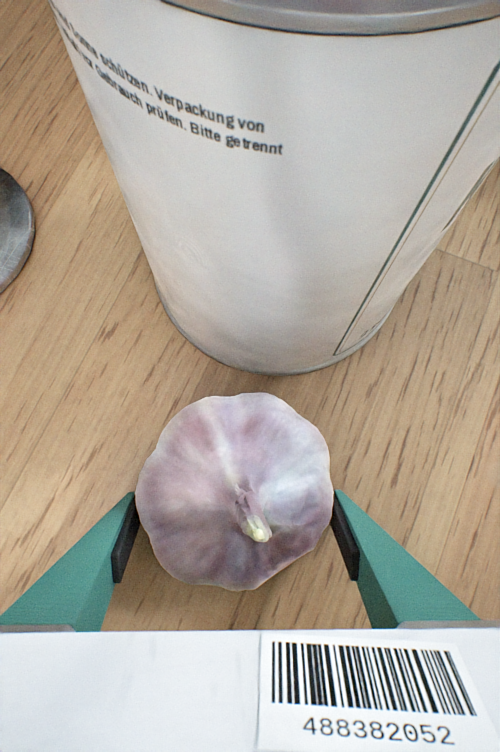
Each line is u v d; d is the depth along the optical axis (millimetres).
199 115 65
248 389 170
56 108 204
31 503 162
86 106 204
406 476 161
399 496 160
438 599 99
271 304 115
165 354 174
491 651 66
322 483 130
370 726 55
